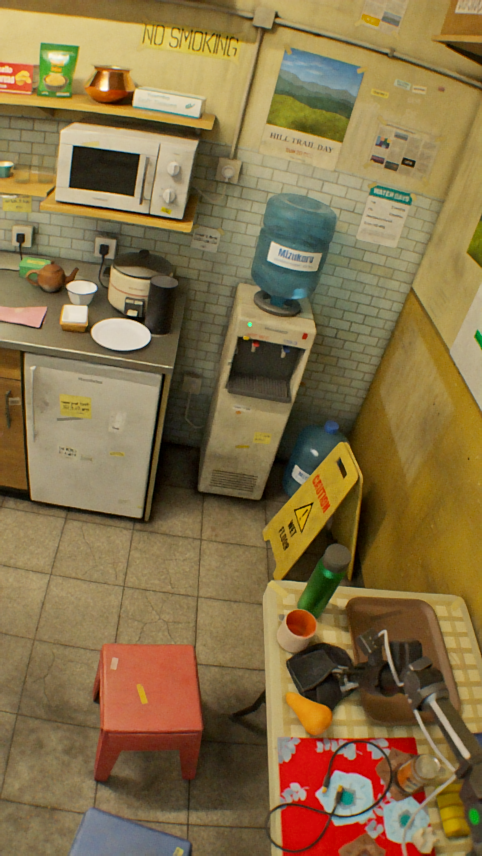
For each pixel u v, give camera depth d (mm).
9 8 1530
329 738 1102
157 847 1074
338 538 2477
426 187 2003
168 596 2133
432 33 1618
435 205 2050
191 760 1484
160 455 2743
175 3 1548
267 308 2070
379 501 2285
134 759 1601
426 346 2061
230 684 1897
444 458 1796
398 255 2194
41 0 1523
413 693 906
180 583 2194
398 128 1855
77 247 2152
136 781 1544
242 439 2388
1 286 2026
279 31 1634
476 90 1742
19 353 1825
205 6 1553
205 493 2614
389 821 968
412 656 964
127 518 2389
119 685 1386
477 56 1477
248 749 1714
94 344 1848
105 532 2302
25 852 1284
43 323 1882
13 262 2163
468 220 1821
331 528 2587
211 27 1622
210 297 2317
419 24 1600
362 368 2554
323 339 2454
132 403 1959
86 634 1917
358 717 1155
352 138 1888
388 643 1012
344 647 1298
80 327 1867
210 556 2335
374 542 2259
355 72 1725
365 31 1627
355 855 902
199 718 1365
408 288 2291
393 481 2179
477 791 688
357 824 954
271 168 1967
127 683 1397
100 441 2071
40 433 2042
